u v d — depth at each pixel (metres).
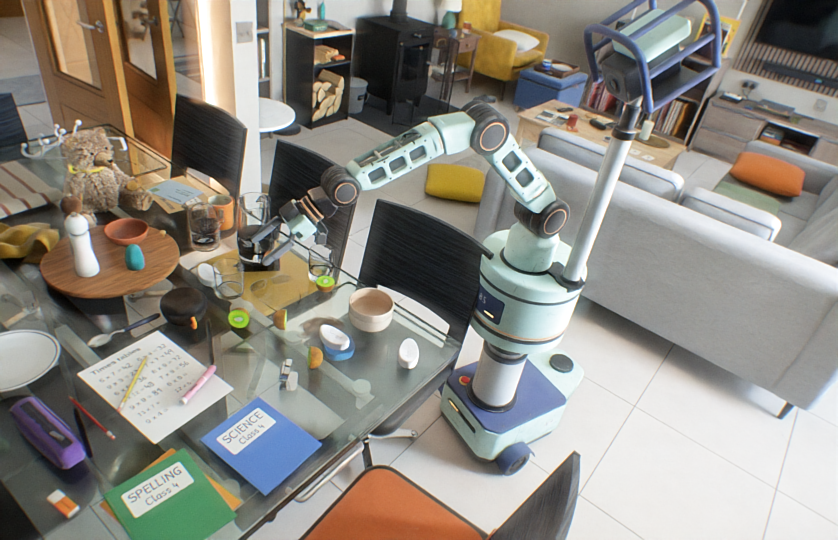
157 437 1.208
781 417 2.565
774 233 2.395
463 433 2.129
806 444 2.472
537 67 5.349
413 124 4.844
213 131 2.414
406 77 4.966
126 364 1.360
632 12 5.549
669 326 2.667
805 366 2.350
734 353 2.523
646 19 1.292
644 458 2.288
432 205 3.787
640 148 3.916
